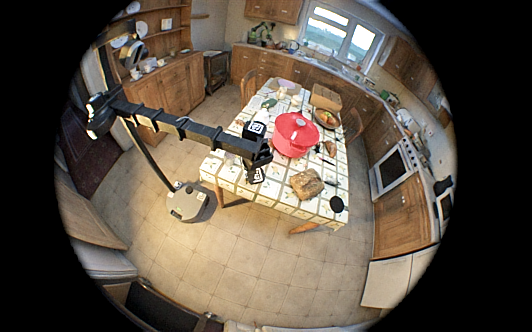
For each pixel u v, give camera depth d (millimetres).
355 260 1094
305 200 652
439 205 522
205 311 670
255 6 1473
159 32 981
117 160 1327
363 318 604
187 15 1077
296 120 703
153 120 316
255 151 304
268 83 1318
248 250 1104
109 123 312
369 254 1129
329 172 775
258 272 997
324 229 1296
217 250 1062
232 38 2314
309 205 640
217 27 1923
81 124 1502
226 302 794
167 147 1579
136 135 564
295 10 1372
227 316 709
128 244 868
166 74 1183
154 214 1115
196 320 536
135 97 949
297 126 724
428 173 816
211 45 2120
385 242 993
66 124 1385
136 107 323
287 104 1126
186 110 1846
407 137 1112
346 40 1694
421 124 1191
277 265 1051
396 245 821
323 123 962
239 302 810
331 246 1190
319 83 2047
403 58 1081
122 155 1384
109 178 1170
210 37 1951
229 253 1064
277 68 2111
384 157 1507
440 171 736
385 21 883
